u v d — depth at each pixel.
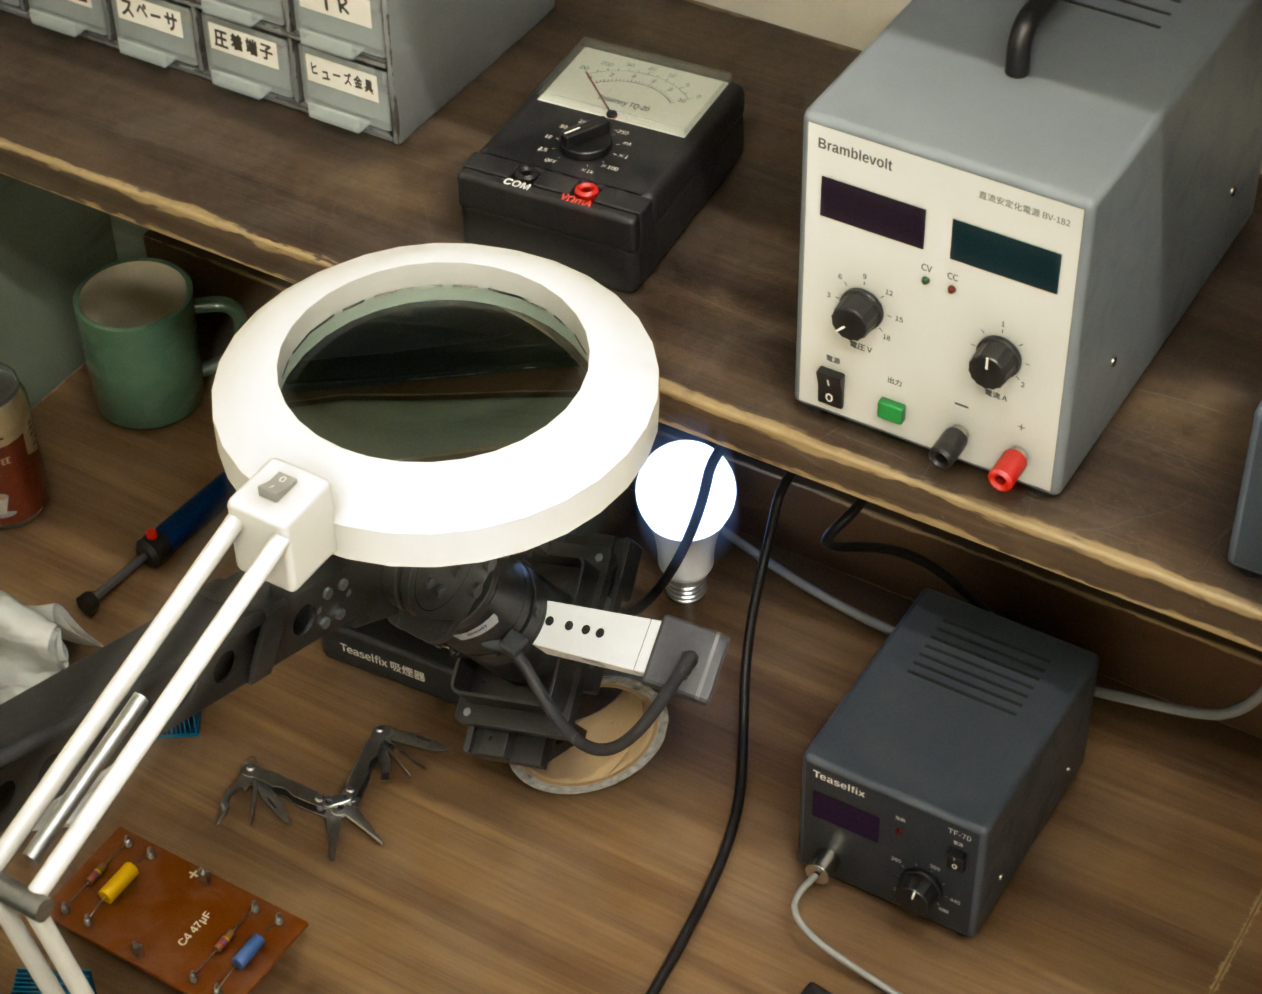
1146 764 1.479
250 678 1.149
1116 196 1.014
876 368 1.106
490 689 1.385
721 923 1.403
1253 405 1.145
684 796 1.472
